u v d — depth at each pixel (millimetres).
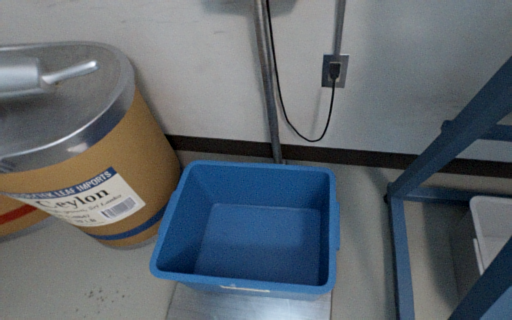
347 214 1030
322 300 790
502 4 624
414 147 1037
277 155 1034
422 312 833
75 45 772
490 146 984
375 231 990
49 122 598
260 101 947
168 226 700
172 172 937
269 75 755
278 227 916
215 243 889
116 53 739
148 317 838
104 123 616
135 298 870
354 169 1148
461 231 872
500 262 371
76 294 883
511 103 417
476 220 774
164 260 683
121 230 858
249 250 874
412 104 882
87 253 958
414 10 659
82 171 645
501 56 718
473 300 424
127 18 761
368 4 663
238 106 979
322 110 945
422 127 953
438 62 758
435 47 725
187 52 830
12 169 577
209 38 785
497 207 826
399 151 1065
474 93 820
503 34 674
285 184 853
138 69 902
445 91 828
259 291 717
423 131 968
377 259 932
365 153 1089
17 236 999
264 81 771
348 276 902
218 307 783
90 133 596
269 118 884
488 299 390
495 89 416
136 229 887
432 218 1014
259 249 875
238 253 869
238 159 1191
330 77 785
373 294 869
